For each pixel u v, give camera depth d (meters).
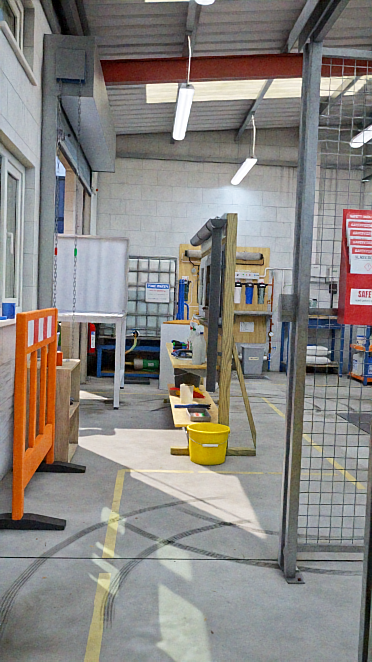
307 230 2.322
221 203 9.006
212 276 4.065
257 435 4.882
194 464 3.976
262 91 6.777
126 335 7.708
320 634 2.015
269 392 7.122
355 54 2.404
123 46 5.735
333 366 8.814
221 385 4.193
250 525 2.952
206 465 3.964
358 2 5.107
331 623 2.086
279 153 9.015
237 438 4.752
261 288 8.990
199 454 3.975
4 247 3.667
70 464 3.735
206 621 2.068
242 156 8.982
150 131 8.787
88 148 5.959
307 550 2.521
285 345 9.205
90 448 4.277
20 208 4.139
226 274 4.147
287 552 2.399
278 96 7.525
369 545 1.390
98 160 6.489
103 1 4.822
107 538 2.729
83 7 4.878
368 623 1.402
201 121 8.427
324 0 2.044
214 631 2.008
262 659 1.863
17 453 2.763
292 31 2.334
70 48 4.322
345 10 5.257
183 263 9.007
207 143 8.936
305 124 2.401
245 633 2.003
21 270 4.174
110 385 7.182
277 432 5.020
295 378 2.358
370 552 1.391
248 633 2.004
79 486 3.439
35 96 4.096
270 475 3.797
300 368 2.355
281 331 9.155
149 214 8.947
